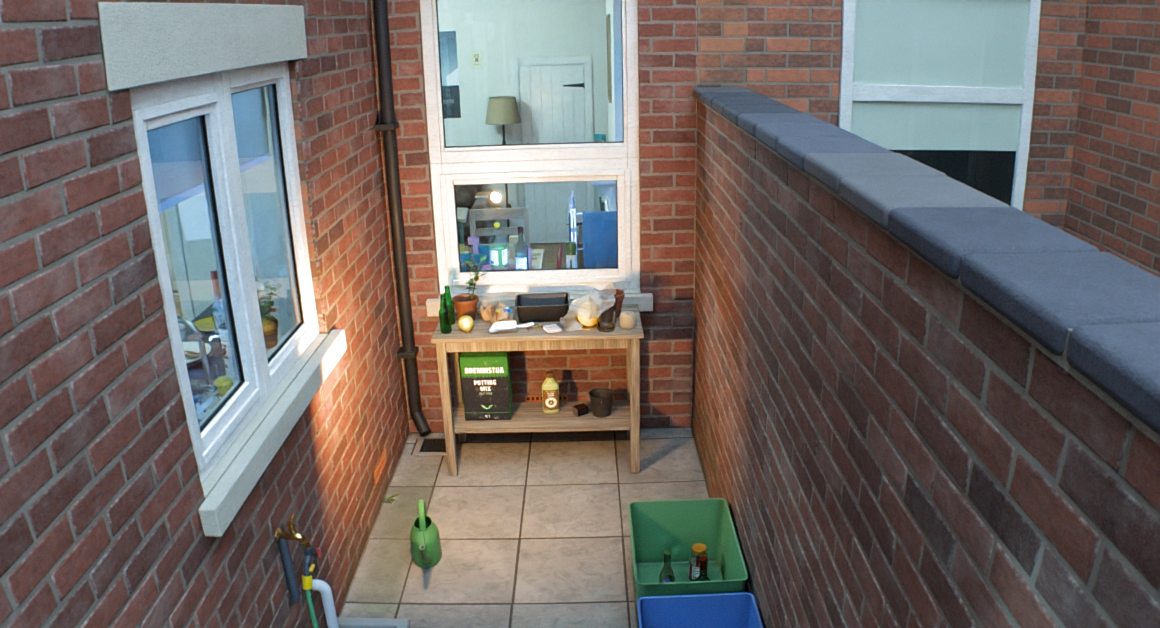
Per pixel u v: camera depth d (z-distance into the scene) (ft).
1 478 4.156
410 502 13.010
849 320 5.798
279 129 9.409
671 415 15.198
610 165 13.876
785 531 7.857
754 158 8.960
